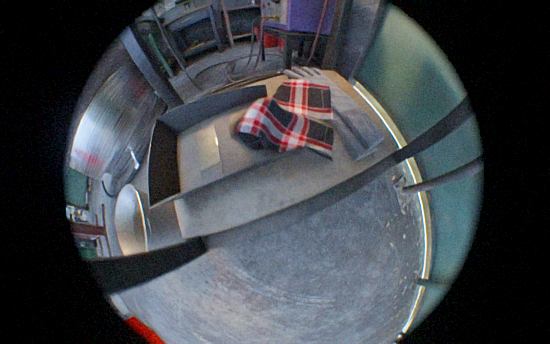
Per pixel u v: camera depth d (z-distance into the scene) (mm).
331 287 298
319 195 242
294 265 335
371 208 379
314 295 292
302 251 348
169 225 259
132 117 322
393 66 228
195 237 217
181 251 143
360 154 228
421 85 150
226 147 249
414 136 319
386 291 241
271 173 235
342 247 345
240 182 231
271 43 735
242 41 933
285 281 317
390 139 261
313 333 206
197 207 217
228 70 643
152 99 484
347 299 268
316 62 660
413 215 349
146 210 188
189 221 209
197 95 571
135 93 277
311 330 217
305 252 347
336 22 142
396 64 204
